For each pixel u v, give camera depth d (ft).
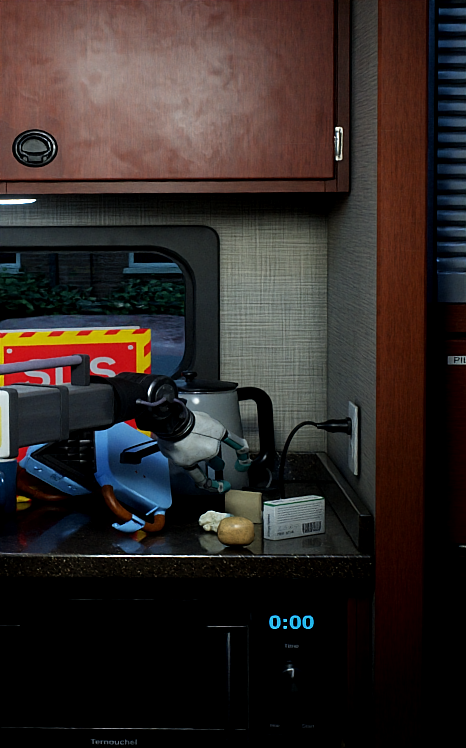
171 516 8.383
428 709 8.180
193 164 8.236
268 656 7.715
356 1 8.042
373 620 7.581
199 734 7.756
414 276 7.358
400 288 7.364
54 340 8.770
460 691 8.120
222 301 9.369
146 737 7.767
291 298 9.352
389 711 7.504
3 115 8.259
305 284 9.343
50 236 9.355
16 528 8.107
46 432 6.771
